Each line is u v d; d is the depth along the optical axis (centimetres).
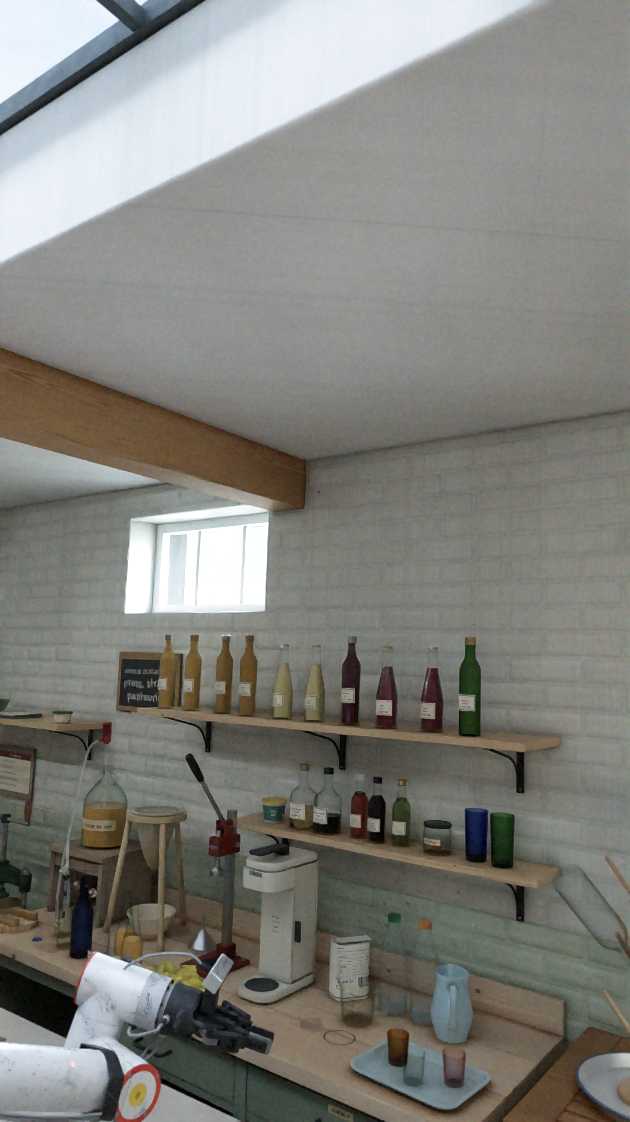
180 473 245.5
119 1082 111.2
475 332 177.8
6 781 383.0
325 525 287.3
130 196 131.6
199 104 123.6
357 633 273.4
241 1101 207.1
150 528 362.1
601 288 155.5
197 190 127.5
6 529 411.9
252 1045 121.6
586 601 227.3
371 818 245.7
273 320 175.2
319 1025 216.7
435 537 259.5
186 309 171.1
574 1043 202.5
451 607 253.1
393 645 264.1
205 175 123.5
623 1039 205.6
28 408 201.4
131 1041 233.6
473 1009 230.1
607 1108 167.5
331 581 282.3
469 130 111.1
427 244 141.5
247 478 268.5
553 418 236.4
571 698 226.6
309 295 162.7
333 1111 190.7
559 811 224.9
